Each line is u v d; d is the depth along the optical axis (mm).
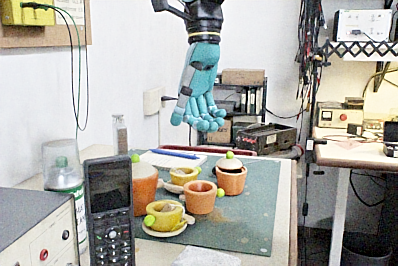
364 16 1693
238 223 586
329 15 1992
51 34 793
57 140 869
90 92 997
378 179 2103
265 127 1906
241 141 1766
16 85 727
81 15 897
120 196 435
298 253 2140
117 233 443
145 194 591
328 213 2250
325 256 2113
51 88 834
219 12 655
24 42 715
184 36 1814
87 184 414
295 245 530
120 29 1144
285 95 2146
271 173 802
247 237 545
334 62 2041
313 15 1852
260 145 1700
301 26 1962
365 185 2158
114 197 432
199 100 704
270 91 2161
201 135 2312
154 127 1492
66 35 845
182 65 1813
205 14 633
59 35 820
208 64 668
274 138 1751
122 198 437
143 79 1348
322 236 2287
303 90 2115
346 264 1708
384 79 1979
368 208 2185
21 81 740
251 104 1996
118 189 432
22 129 752
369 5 1935
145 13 1326
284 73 2118
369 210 2187
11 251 329
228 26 2130
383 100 2027
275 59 2112
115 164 423
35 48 774
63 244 412
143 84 1351
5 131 707
